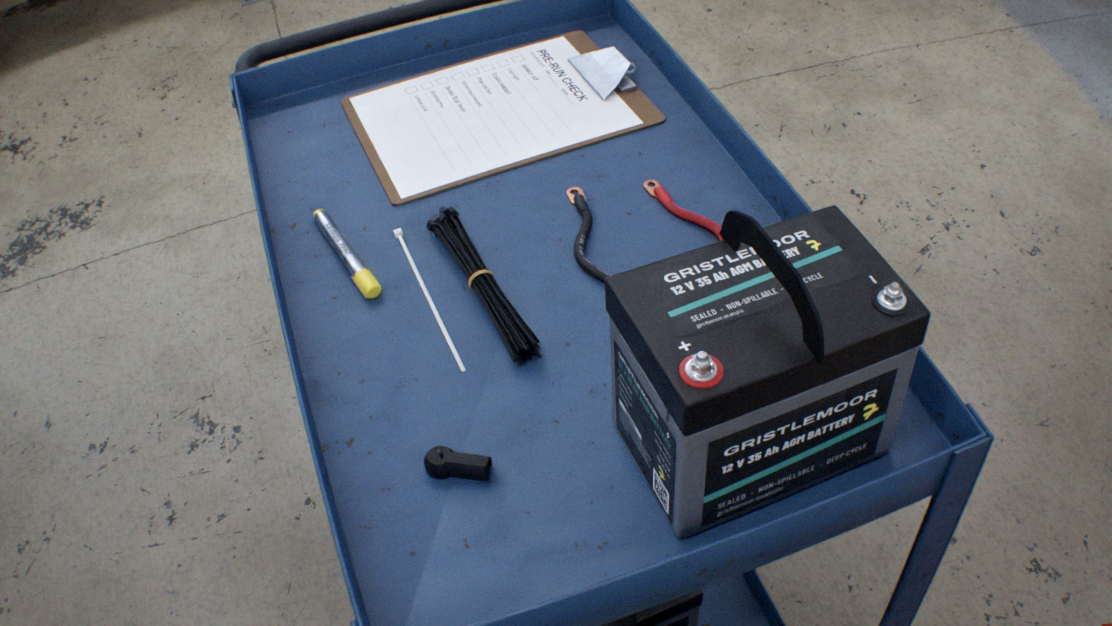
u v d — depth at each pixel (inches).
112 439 74.51
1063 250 82.56
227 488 70.91
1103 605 59.08
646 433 30.02
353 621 27.02
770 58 104.86
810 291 28.14
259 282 85.64
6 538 68.15
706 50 106.42
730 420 27.04
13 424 76.02
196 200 94.31
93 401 77.34
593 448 33.01
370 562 30.49
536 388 34.89
